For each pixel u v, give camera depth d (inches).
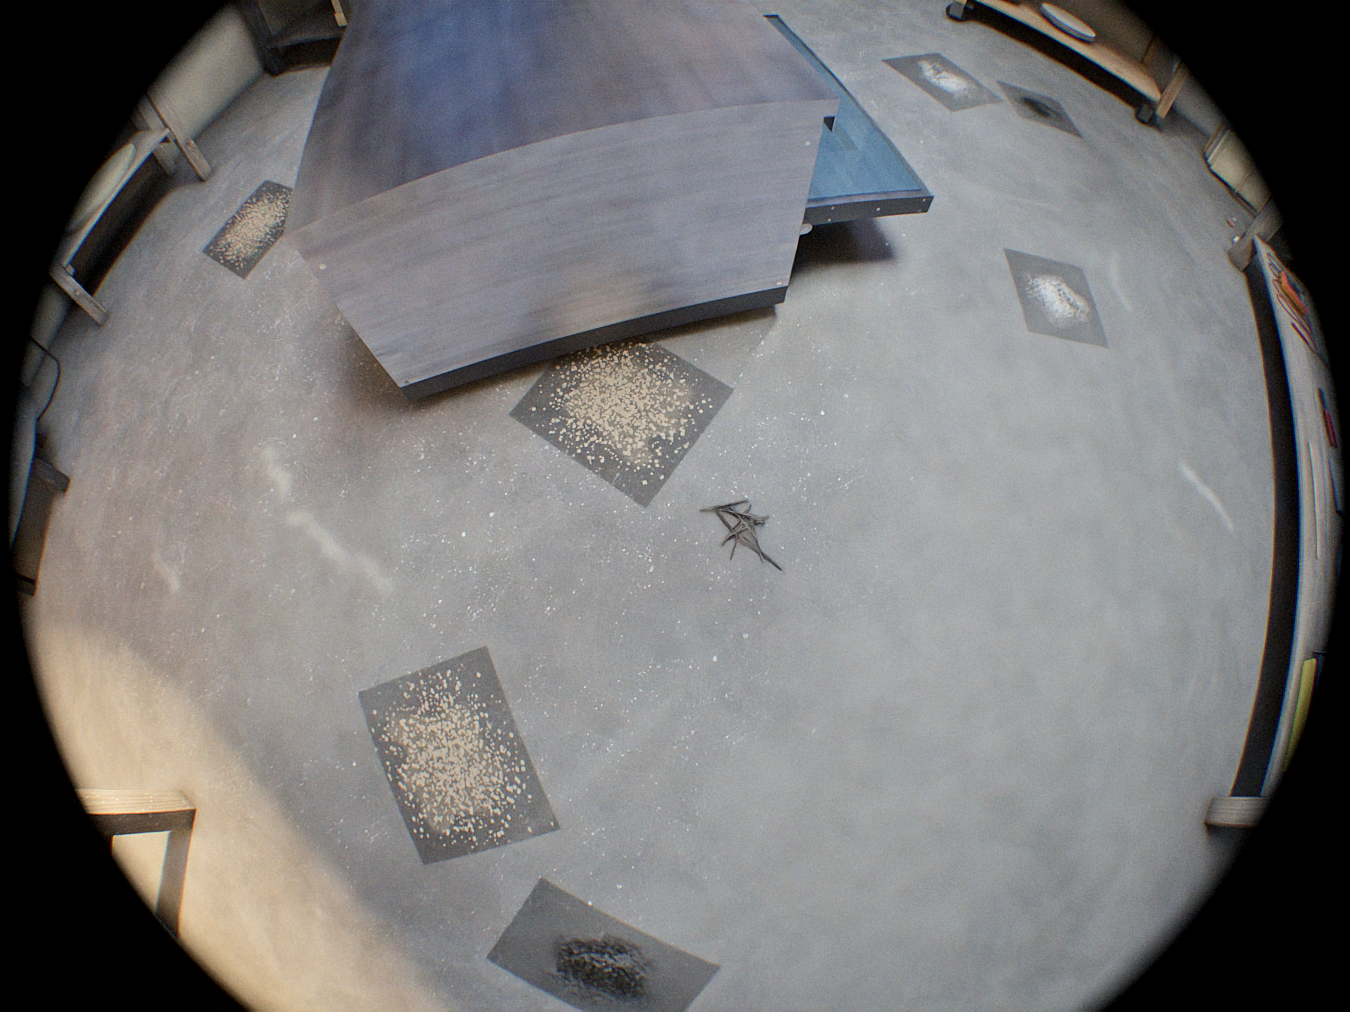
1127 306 42.43
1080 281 43.00
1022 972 25.95
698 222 29.96
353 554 35.87
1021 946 26.78
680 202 28.18
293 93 55.48
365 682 33.32
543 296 32.23
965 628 34.20
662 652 34.11
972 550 35.72
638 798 31.47
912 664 33.63
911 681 33.31
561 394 39.08
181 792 29.53
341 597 34.98
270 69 57.07
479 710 32.99
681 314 37.75
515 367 37.90
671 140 24.06
